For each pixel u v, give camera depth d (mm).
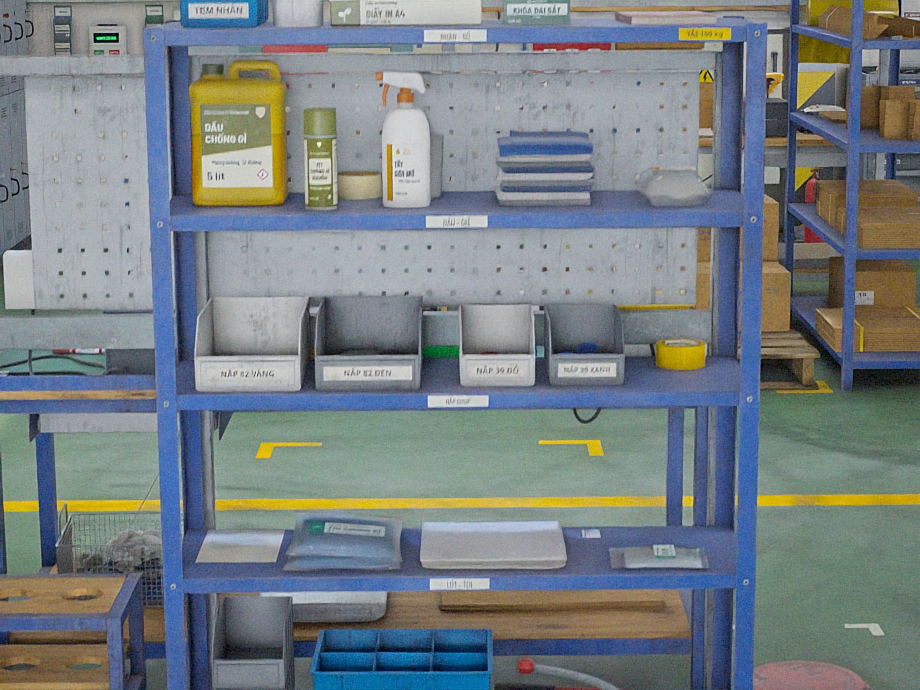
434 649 4526
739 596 4183
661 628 4723
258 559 4297
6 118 11536
